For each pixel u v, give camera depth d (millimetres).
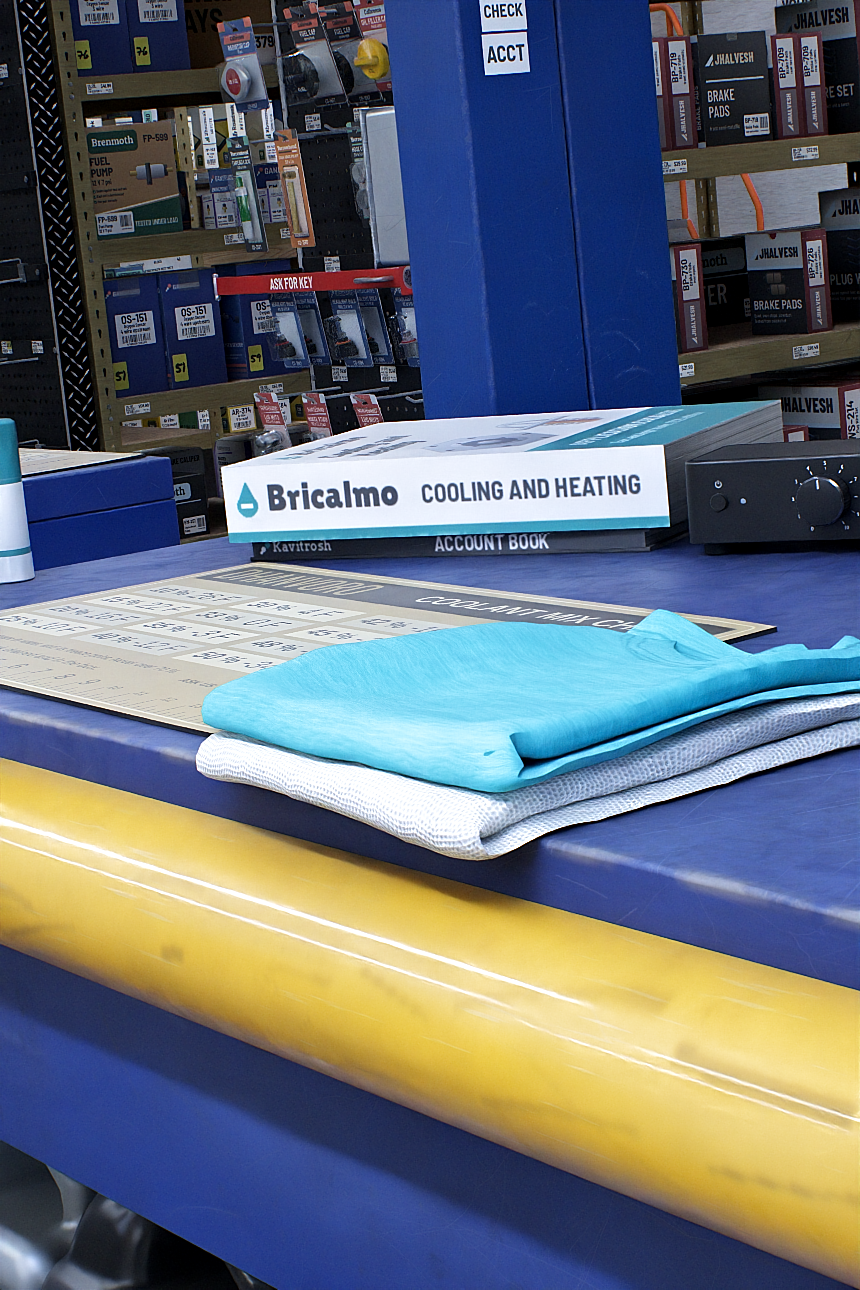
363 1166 990
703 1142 745
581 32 1916
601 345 1951
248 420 8421
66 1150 1209
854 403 4311
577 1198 878
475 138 1868
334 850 959
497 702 968
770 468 1386
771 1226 732
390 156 1958
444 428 1656
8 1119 1258
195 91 5259
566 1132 802
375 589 1402
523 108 1890
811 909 752
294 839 981
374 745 896
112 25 5165
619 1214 860
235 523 1556
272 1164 1049
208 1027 1023
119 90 5162
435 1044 852
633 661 1047
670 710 896
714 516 1405
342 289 3972
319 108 4249
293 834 984
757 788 892
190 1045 1088
